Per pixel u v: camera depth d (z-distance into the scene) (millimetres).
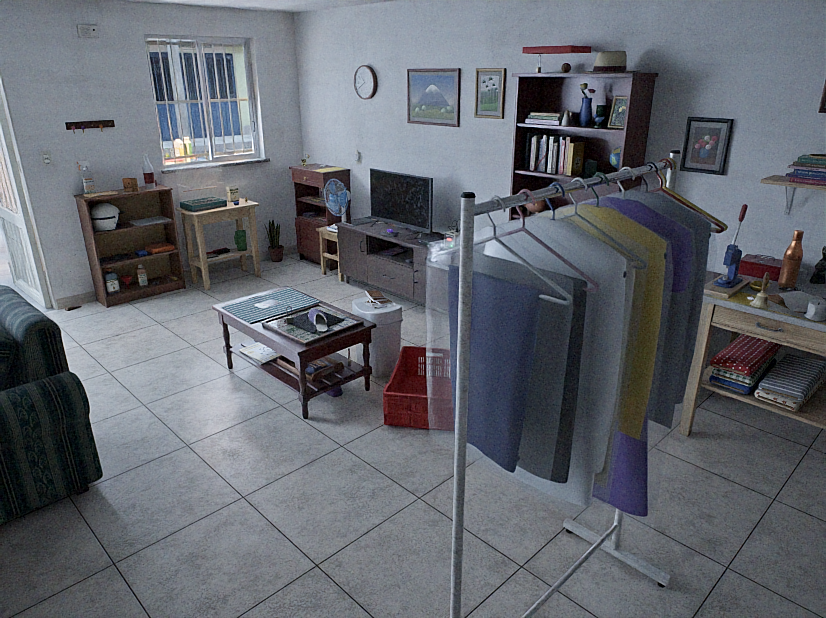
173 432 3228
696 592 2229
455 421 1381
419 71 4710
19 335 2508
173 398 3564
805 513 2623
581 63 3756
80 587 2257
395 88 4969
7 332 2558
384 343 3727
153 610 2161
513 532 2523
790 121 3038
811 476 2862
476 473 2894
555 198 4123
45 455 2542
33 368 2533
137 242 5194
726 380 3035
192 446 3107
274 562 2372
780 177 3072
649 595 2217
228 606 2177
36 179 4555
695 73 3299
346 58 5304
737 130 3223
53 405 2476
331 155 5819
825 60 2871
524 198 1309
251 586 2261
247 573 2320
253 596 2218
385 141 5222
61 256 4817
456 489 1441
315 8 5282
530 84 3870
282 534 2516
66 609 2165
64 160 4654
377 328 3667
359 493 2759
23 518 2607
